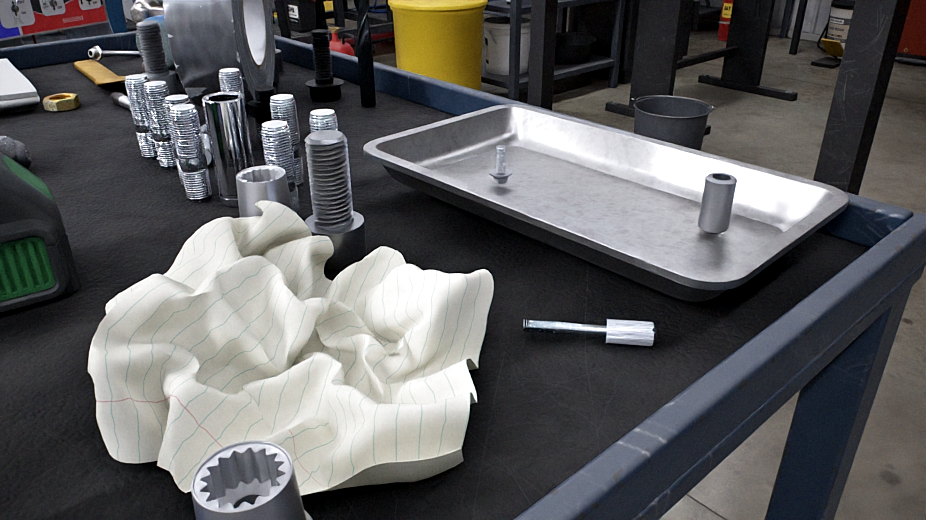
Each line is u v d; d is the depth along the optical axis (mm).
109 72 707
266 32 632
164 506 219
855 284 295
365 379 269
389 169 418
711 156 403
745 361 247
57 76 723
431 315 266
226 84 488
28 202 310
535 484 226
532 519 186
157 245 379
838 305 283
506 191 415
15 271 313
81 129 562
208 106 395
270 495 164
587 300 326
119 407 224
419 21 3170
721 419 236
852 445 409
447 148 462
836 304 283
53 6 1638
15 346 295
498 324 309
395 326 283
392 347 286
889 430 1509
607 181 428
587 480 198
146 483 227
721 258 339
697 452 231
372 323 292
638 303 324
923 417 1545
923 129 3371
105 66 762
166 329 254
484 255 366
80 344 297
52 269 320
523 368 281
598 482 197
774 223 373
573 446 241
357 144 525
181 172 422
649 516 222
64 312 319
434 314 266
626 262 310
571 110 3674
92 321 312
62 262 322
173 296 247
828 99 3847
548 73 2676
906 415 1552
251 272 277
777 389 266
